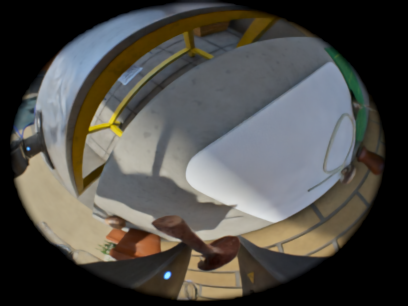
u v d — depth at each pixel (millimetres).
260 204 84
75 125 75
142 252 106
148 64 460
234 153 56
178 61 464
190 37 199
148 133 55
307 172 64
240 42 136
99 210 146
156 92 589
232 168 60
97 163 786
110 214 143
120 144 58
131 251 96
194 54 407
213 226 125
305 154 55
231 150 55
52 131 58
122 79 504
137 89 464
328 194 96
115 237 207
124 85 537
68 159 91
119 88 545
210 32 256
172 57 357
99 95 77
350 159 59
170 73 517
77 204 348
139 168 67
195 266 117
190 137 56
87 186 231
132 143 58
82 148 122
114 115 533
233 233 165
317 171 65
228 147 54
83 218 301
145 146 59
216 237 186
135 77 512
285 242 85
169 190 78
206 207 90
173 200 85
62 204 223
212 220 110
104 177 76
